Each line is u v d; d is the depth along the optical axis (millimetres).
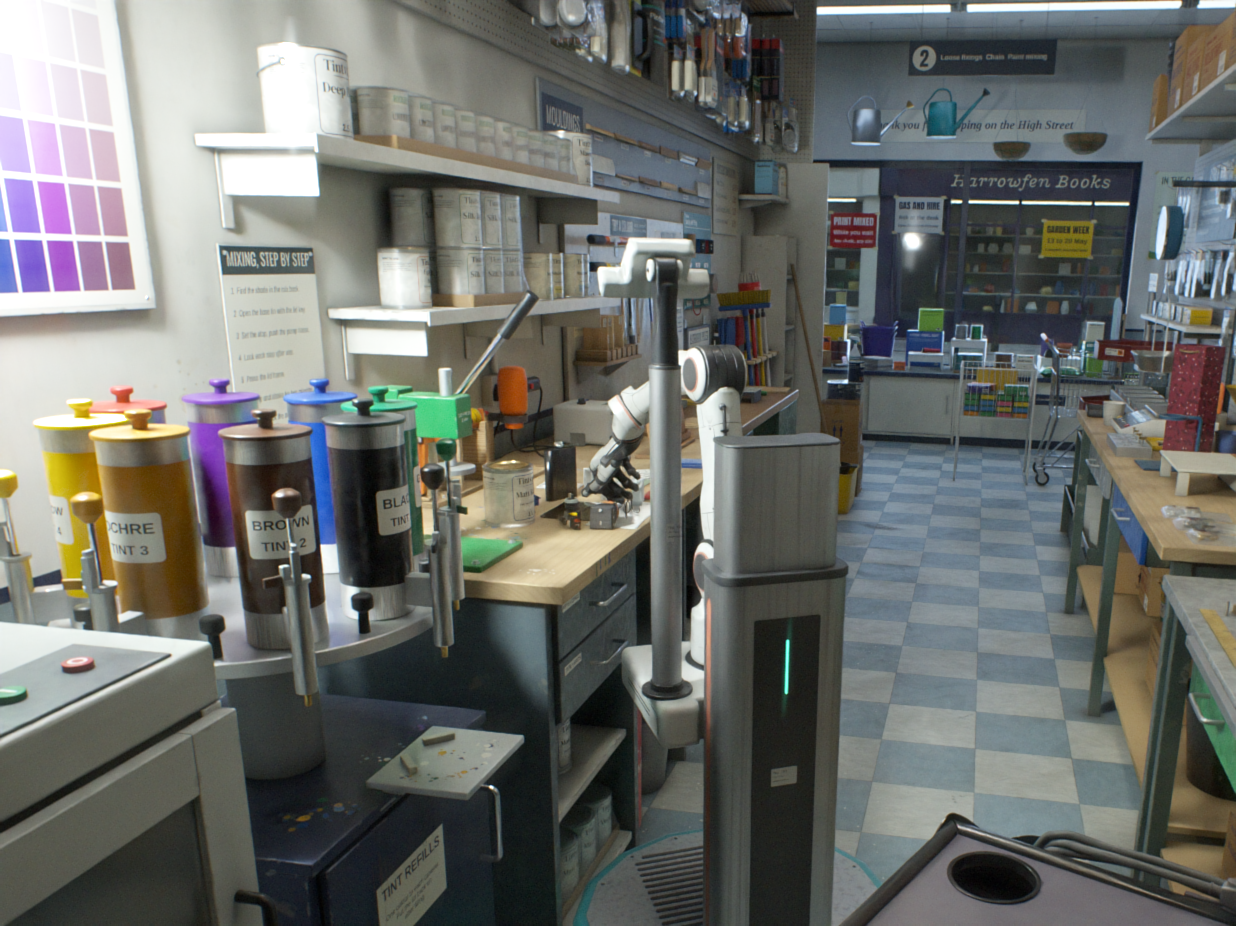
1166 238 4037
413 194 2494
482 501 2619
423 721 1857
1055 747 3433
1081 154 8250
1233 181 4022
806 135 6368
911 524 6325
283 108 1953
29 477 1639
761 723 1748
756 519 1668
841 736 3476
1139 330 9259
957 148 9142
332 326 2376
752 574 1682
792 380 6749
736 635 1693
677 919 2050
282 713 1621
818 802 1832
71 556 1441
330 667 2112
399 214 2506
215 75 1966
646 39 3742
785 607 1709
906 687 3891
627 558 2415
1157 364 4146
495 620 2015
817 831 1847
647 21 3723
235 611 1571
